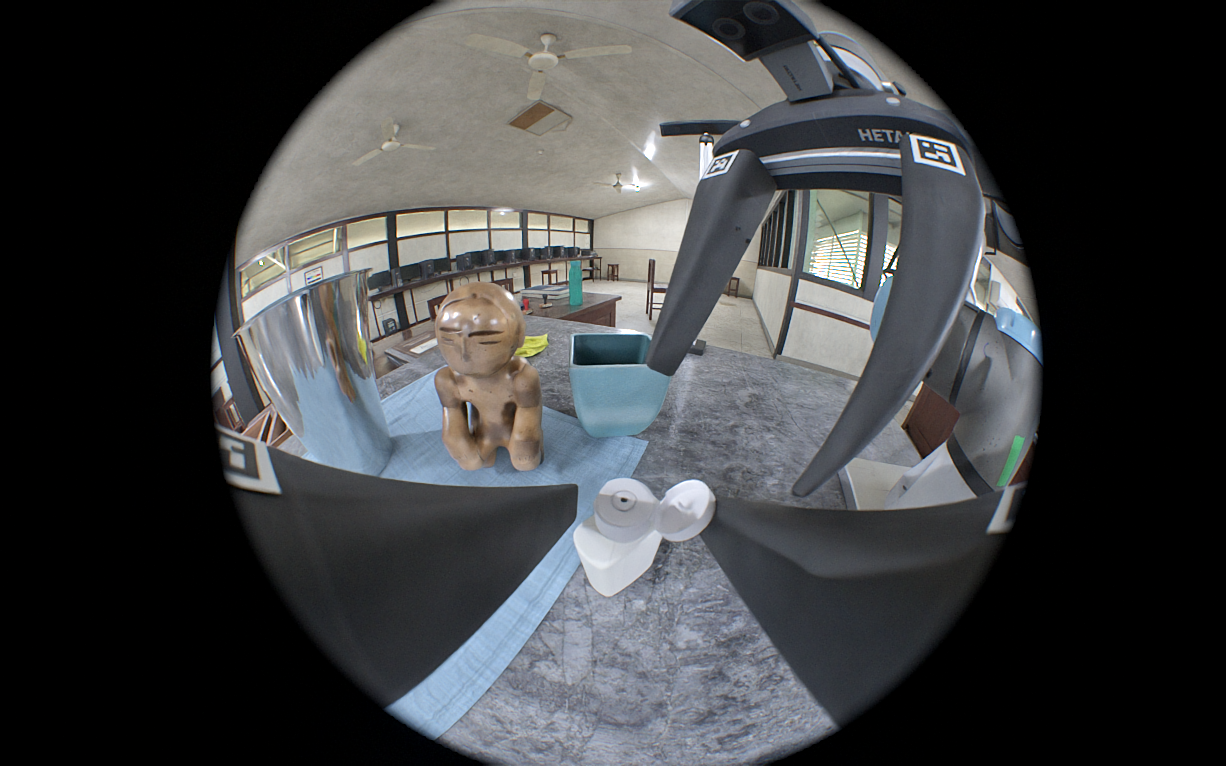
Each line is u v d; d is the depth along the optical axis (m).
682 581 0.117
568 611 0.096
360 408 0.124
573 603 0.102
